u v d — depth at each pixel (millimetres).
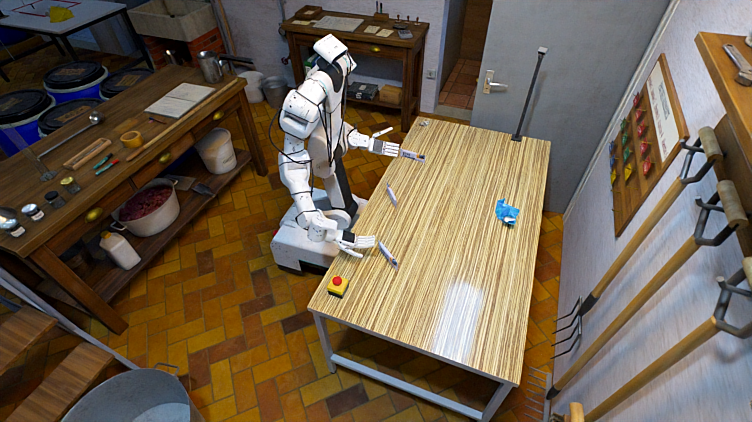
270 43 4099
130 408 1907
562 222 2845
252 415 1958
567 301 2186
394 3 3325
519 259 1708
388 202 1983
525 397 1992
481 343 1438
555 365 2079
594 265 1887
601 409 1198
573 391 1703
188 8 4122
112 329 2220
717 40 900
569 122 2371
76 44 5433
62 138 2220
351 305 1563
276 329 2290
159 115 2373
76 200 1844
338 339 2237
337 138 1958
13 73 4818
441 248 1762
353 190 3143
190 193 2865
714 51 859
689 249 952
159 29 3869
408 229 1848
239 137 3716
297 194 1680
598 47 2032
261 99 4177
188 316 2363
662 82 1599
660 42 1815
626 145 1841
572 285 2174
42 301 1749
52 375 1876
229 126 3856
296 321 2324
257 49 4219
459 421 1918
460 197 1997
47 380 1860
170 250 2737
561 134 2442
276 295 2456
